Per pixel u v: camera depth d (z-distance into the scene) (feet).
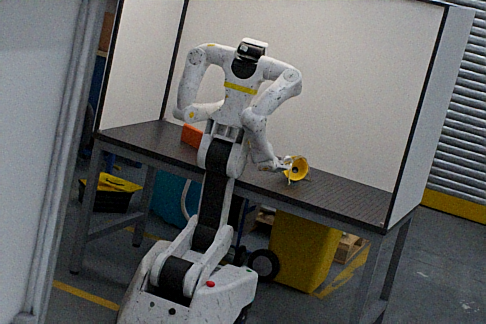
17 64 5.964
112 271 16.505
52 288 15.177
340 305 17.490
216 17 16.885
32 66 6.134
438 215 26.345
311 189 14.934
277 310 16.512
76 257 15.863
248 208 18.116
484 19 25.659
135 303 13.377
